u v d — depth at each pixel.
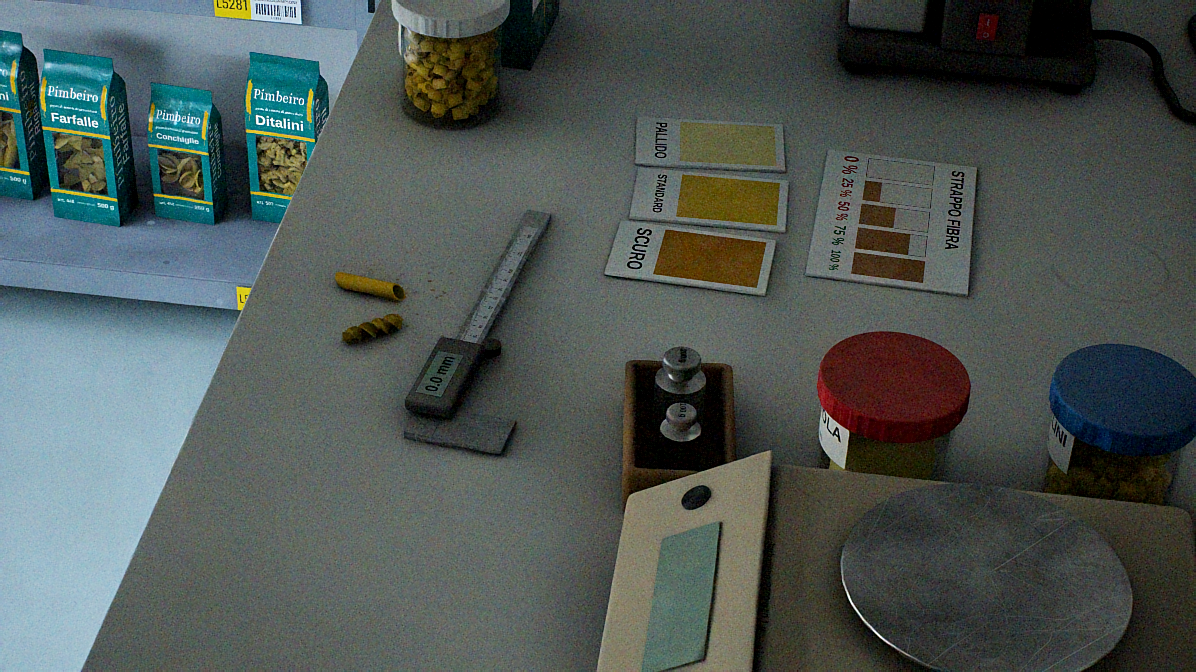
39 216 2.783
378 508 1.147
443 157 1.430
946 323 1.300
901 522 1.029
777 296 1.316
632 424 1.164
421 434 1.190
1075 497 1.068
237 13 2.446
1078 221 1.396
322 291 1.303
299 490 1.156
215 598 1.088
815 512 1.051
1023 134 1.481
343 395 1.223
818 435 1.210
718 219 1.378
